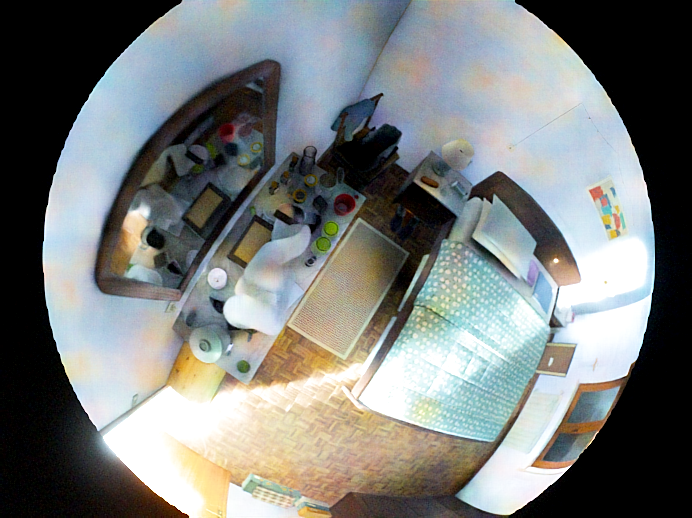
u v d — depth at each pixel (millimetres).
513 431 2216
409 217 2518
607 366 1242
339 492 1842
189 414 1695
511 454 1934
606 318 1757
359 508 1459
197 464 1361
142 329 784
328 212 1417
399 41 1216
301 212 1024
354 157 1835
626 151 398
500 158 1677
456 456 2213
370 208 2436
